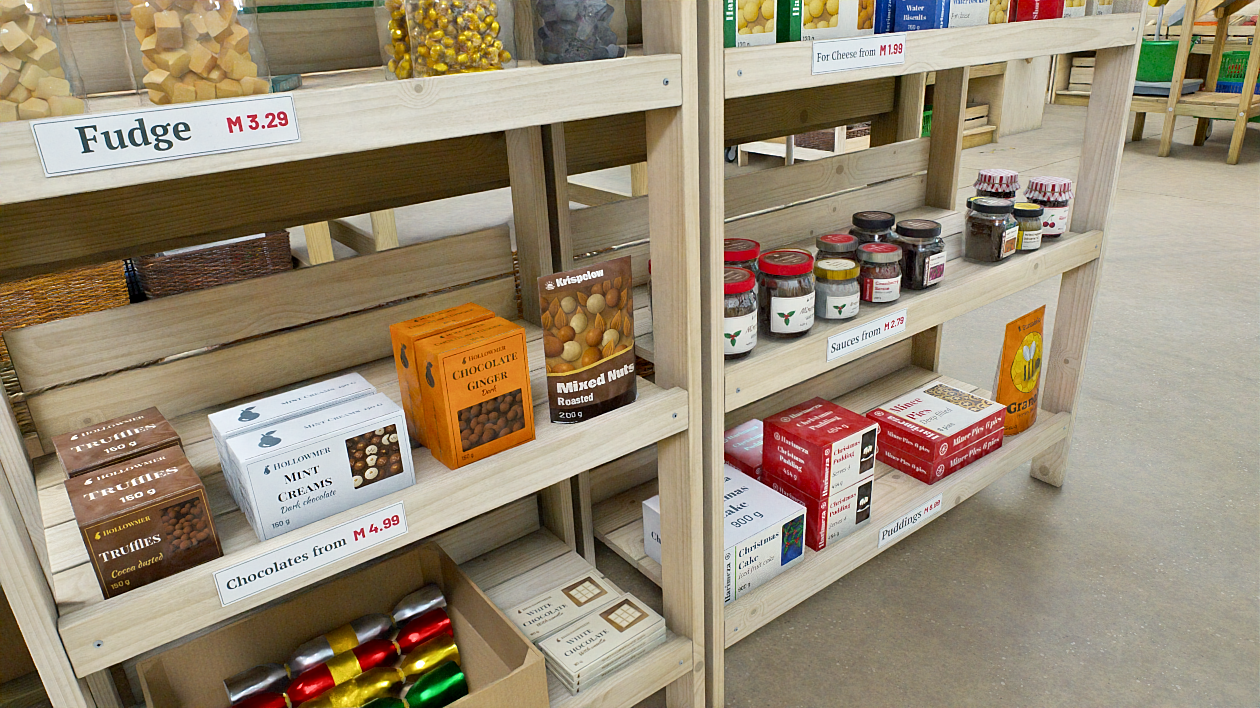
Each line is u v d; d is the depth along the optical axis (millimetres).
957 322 2593
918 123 4922
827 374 1744
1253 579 1428
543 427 935
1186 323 2498
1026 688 1235
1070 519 1618
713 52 856
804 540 1273
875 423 1296
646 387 1018
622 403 968
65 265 974
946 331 2530
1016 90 5641
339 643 1096
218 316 991
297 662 1073
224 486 848
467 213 4293
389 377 1083
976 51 1124
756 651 1335
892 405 1567
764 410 1654
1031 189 1490
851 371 1793
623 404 969
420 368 842
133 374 953
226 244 2891
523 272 1226
